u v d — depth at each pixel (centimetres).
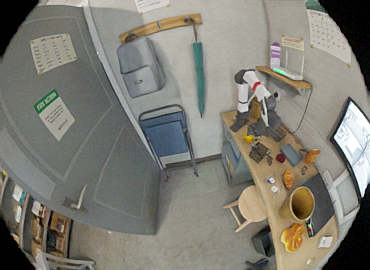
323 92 25.6
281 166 50.1
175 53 66.2
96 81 59.7
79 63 42.7
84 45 42.7
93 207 42.2
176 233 93.3
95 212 42.0
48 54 19.8
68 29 25.0
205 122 108.7
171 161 148.7
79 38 36.6
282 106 69.1
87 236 89.7
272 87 74.8
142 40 49.5
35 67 15.2
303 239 16.0
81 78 46.3
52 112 29.3
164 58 68.2
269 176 49.0
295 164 46.3
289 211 24.0
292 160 48.9
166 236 92.2
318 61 20.3
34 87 17.8
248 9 37.6
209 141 127.1
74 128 42.3
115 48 58.1
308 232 16.4
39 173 19.7
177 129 101.4
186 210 110.7
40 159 21.6
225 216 95.5
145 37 49.3
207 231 88.8
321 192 23.5
